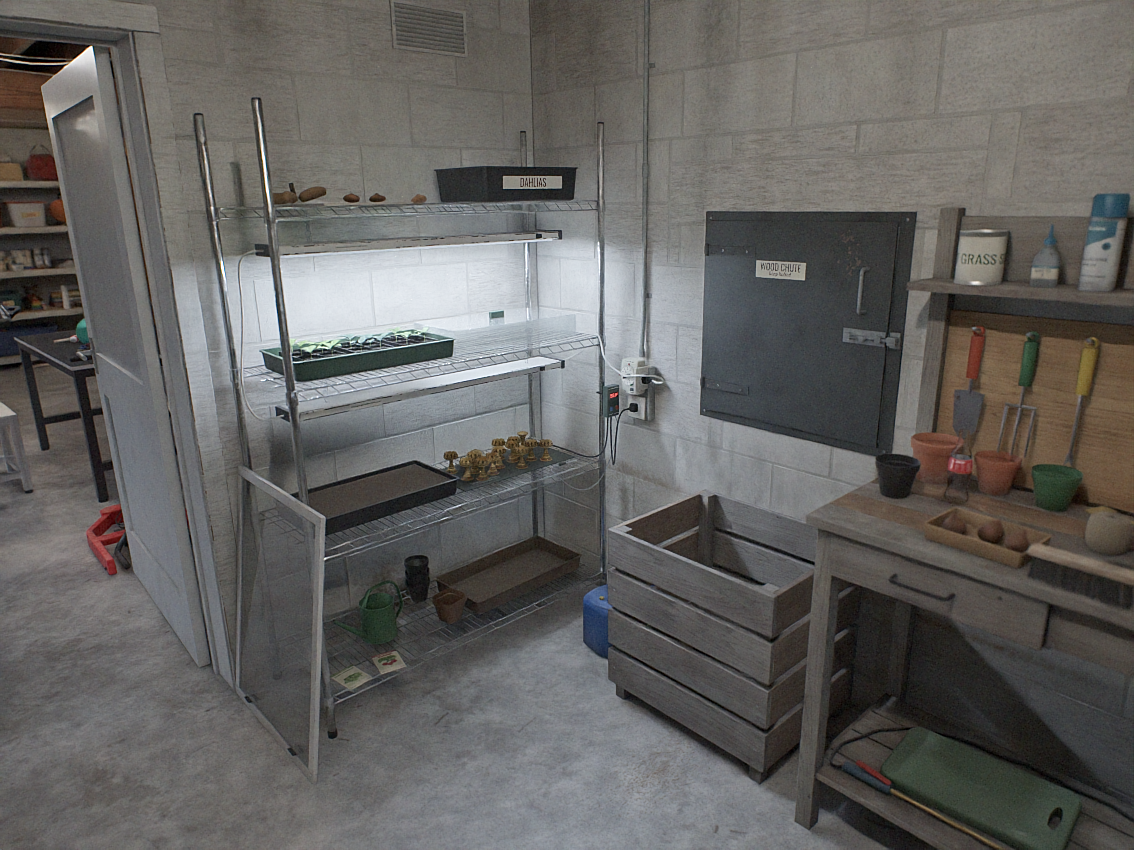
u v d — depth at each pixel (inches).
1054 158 69.14
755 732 83.07
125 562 137.62
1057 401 71.75
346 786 85.91
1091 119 66.55
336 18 95.27
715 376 101.53
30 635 117.26
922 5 74.61
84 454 202.47
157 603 123.89
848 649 92.38
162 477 101.66
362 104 99.63
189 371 90.92
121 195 90.38
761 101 89.23
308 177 96.74
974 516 66.21
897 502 72.27
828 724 94.61
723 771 87.19
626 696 100.07
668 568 87.88
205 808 83.10
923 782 74.00
